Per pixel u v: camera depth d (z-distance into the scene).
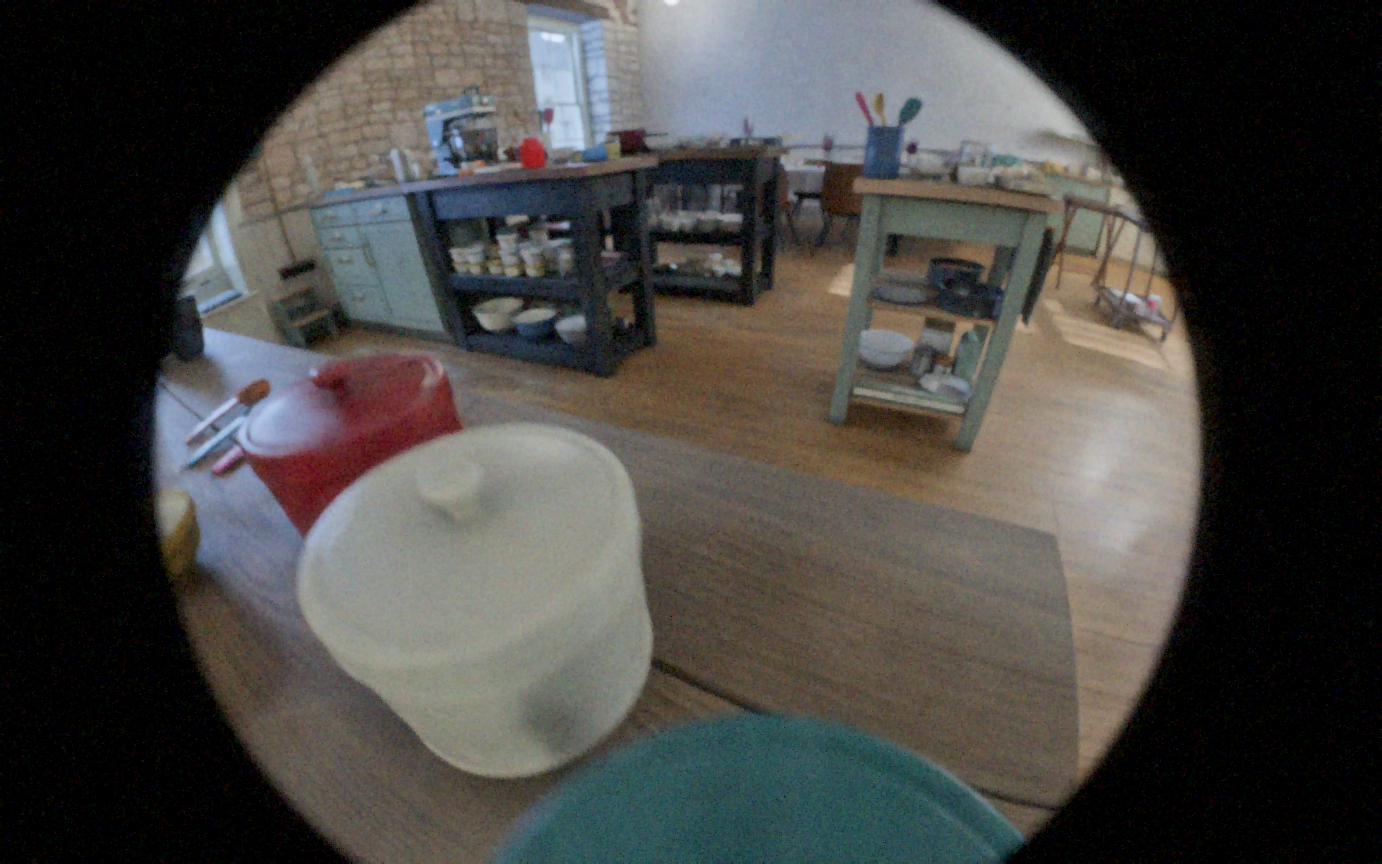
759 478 0.328
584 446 0.203
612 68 5.323
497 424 0.407
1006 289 1.315
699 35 5.261
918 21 4.157
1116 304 2.706
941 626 0.223
